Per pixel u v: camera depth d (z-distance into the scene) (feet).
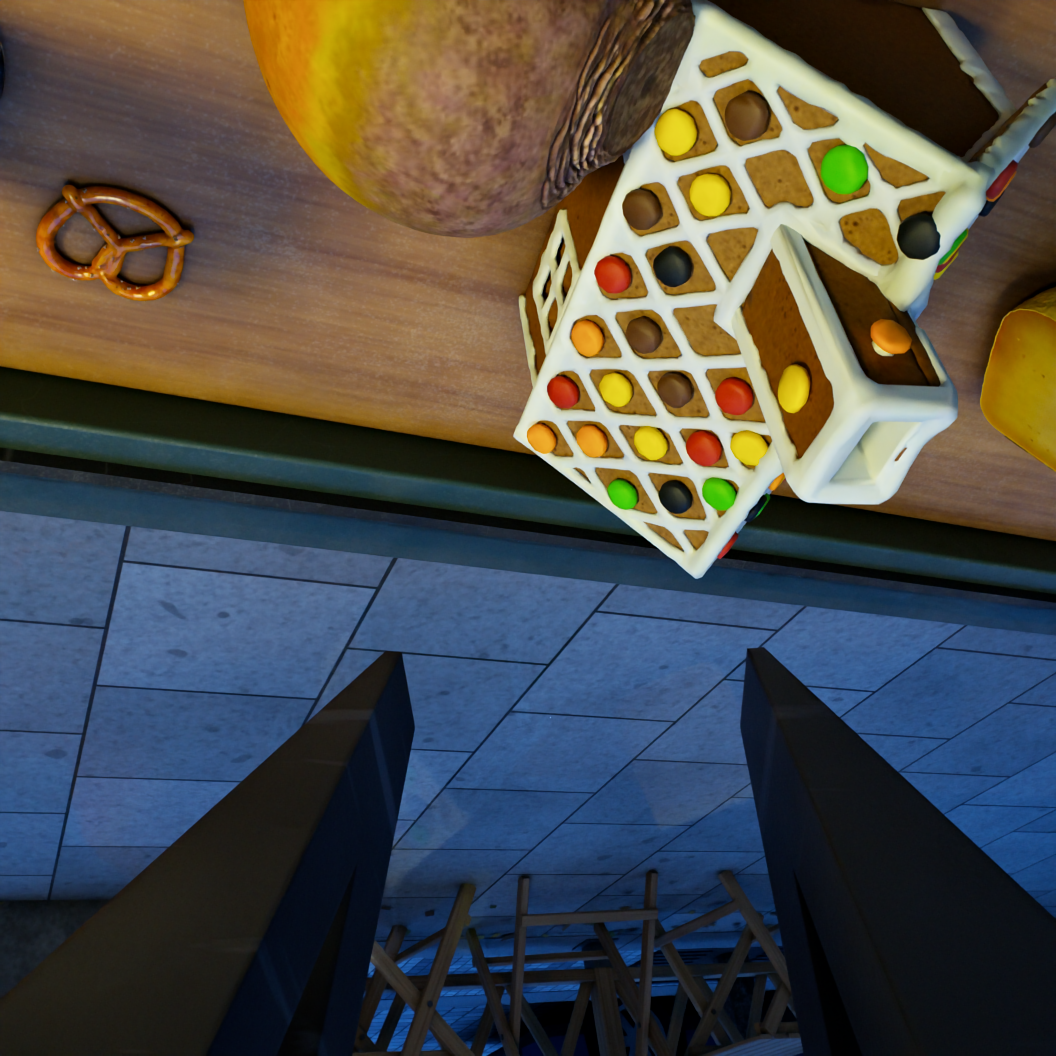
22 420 1.440
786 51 0.914
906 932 0.207
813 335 0.918
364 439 1.658
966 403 1.817
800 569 1.988
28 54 1.118
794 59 0.907
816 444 0.909
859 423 0.862
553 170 0.897
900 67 1.085
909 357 0.902
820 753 0.257
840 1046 0.241
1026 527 2.180
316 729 0.278
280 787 0.258
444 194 0.882
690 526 1.268
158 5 1.095
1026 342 1.578
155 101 1.180
